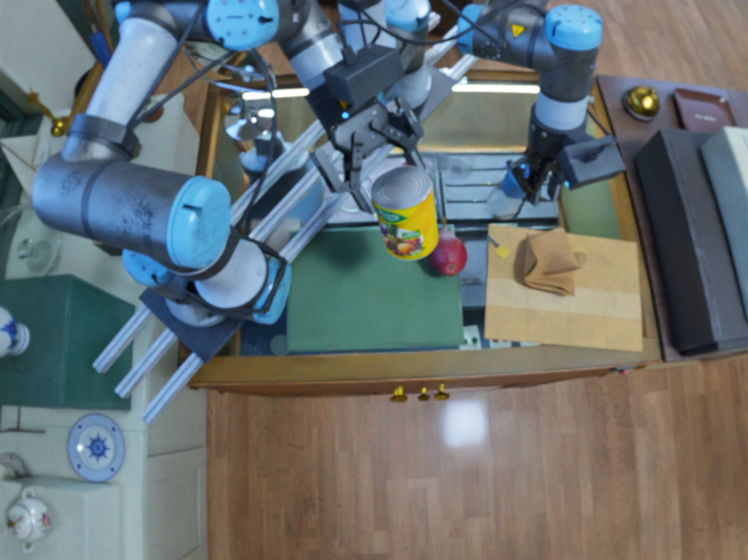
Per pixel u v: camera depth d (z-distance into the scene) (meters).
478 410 1.593
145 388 1.097
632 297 0.762
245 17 0.354
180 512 1.259
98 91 0.363
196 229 0.329
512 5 0.454
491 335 0.748
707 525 1.425
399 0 0.681
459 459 1.543
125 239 0.338
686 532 1.423
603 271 0.778
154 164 1.285
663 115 0.887
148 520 1.042
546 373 0.751
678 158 0.727
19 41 1.188
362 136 0.509
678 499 1.464
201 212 0.332
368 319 0.761
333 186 0.517
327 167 0.508
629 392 1.595
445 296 0.771
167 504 1.180
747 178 0.624
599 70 2.052
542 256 0.748
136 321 0.749
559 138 0.524
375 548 1.456
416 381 0.763
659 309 0.759
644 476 1.499
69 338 0.846
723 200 0.681
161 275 0.548
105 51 1.337
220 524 1.482
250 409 1.604
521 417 1.581
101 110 0.358
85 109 1.064
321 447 1.563
